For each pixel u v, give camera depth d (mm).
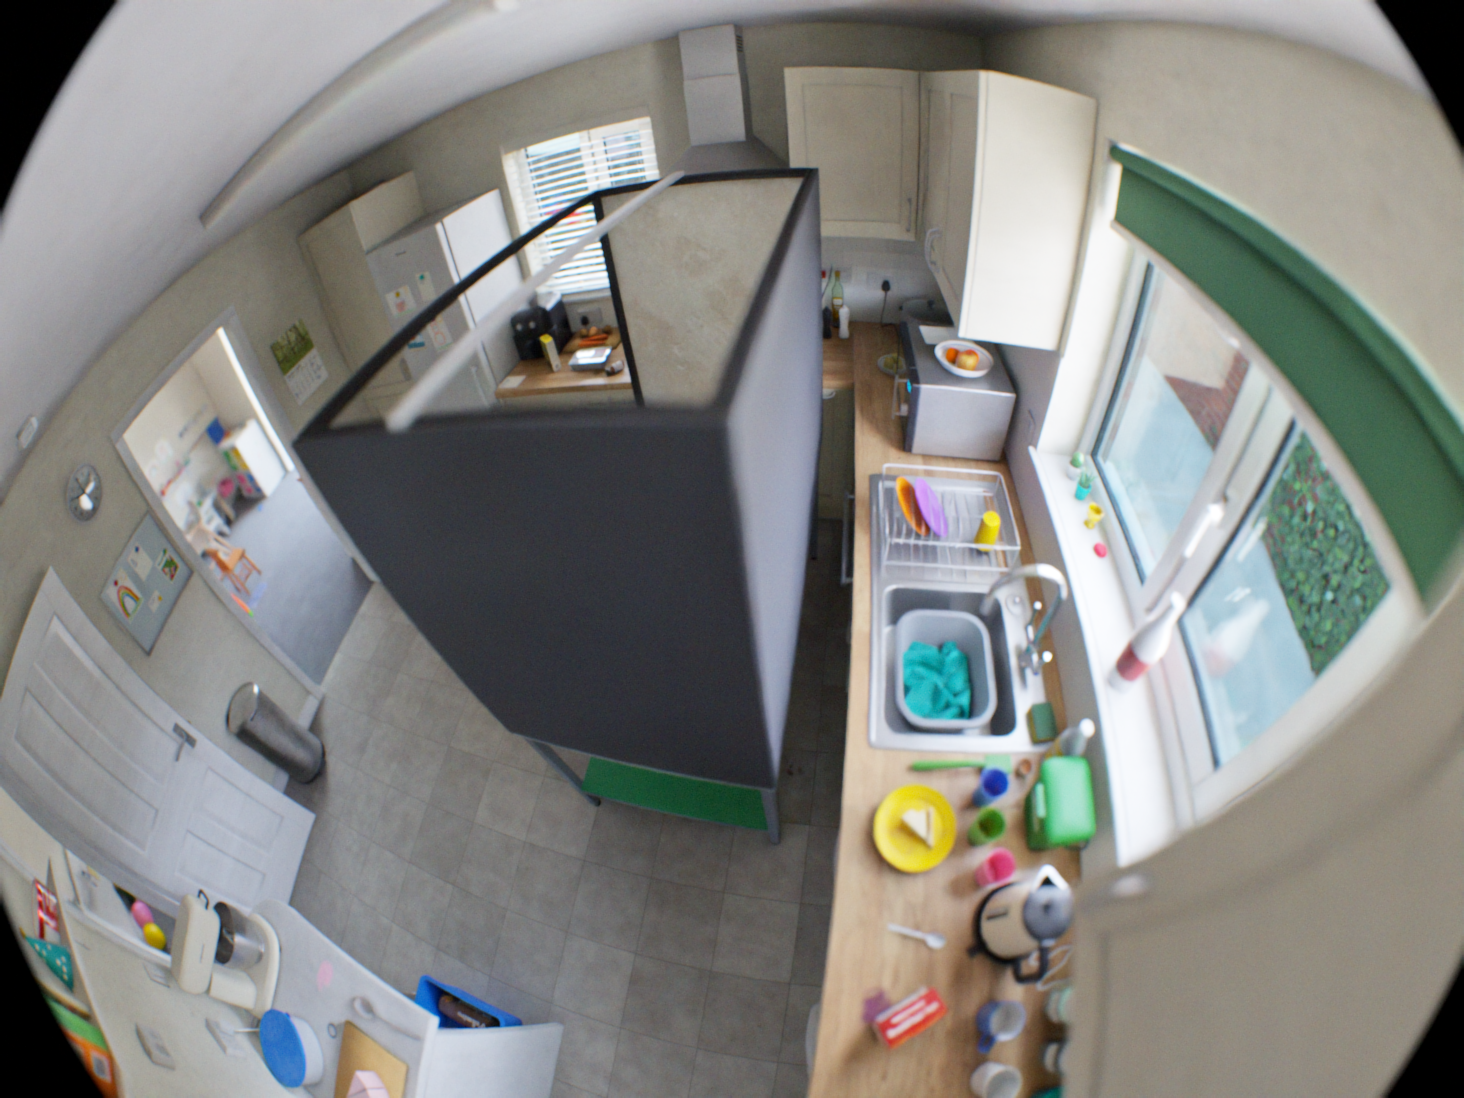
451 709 2359
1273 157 288
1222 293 553
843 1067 729
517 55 1120
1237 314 523
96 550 849
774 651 994
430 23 441
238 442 3553
